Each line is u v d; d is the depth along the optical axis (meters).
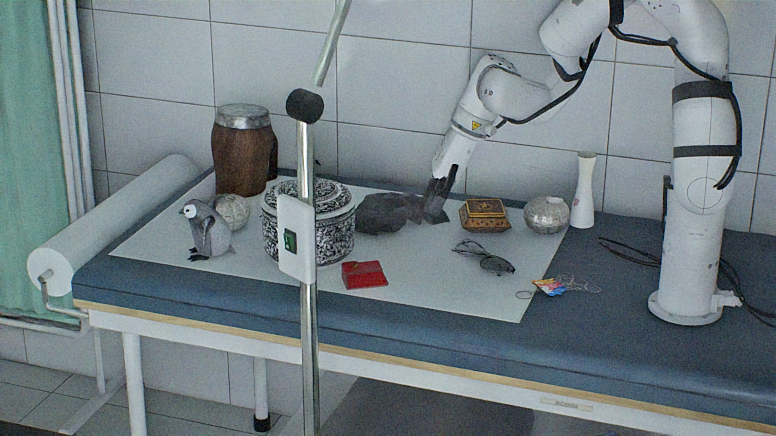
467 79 2.631
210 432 3.073
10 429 2.513
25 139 2.747
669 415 2.028
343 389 2.799
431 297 2.222
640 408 2.041
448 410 2.555
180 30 2.817
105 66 2.921
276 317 2.215
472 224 2.453
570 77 2.143
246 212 2.459
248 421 3.118
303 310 1.832
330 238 2.285
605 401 2.058
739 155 1.937
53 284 2.418
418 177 2.758
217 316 2.258
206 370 3.170
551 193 2.667
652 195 2.593
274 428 3.090
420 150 2.731
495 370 2.106
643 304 2.205
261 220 2.525
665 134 2.534
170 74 2.870
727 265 2.163
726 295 2.173
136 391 2.415
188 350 3.165
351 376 2.850
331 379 2.838
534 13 2.528
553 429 2.657
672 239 2.106
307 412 1.901
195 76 2.850
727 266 2.349
